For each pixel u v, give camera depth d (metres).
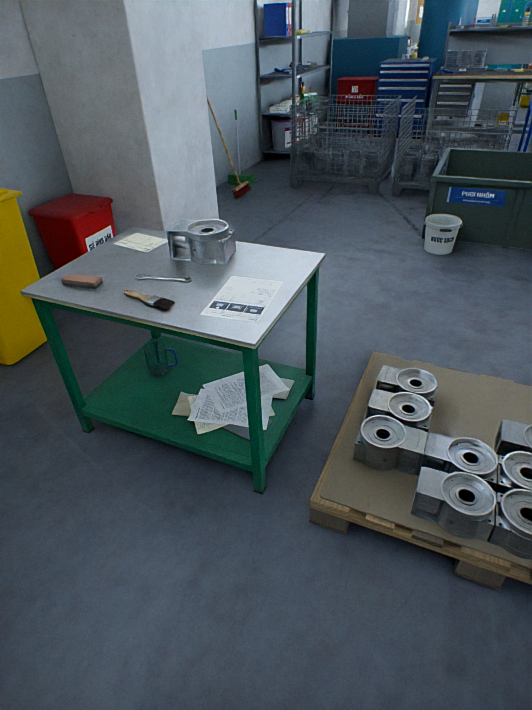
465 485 1.567
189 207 3.565
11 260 2.486
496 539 1.489
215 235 1.800
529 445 1.672
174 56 3.030
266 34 5.496
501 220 3.617
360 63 7.573
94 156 3.223
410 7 12.935
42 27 2.839
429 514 1.600
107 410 2.099
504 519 1.455
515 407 2.016
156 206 3.244
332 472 1.772
